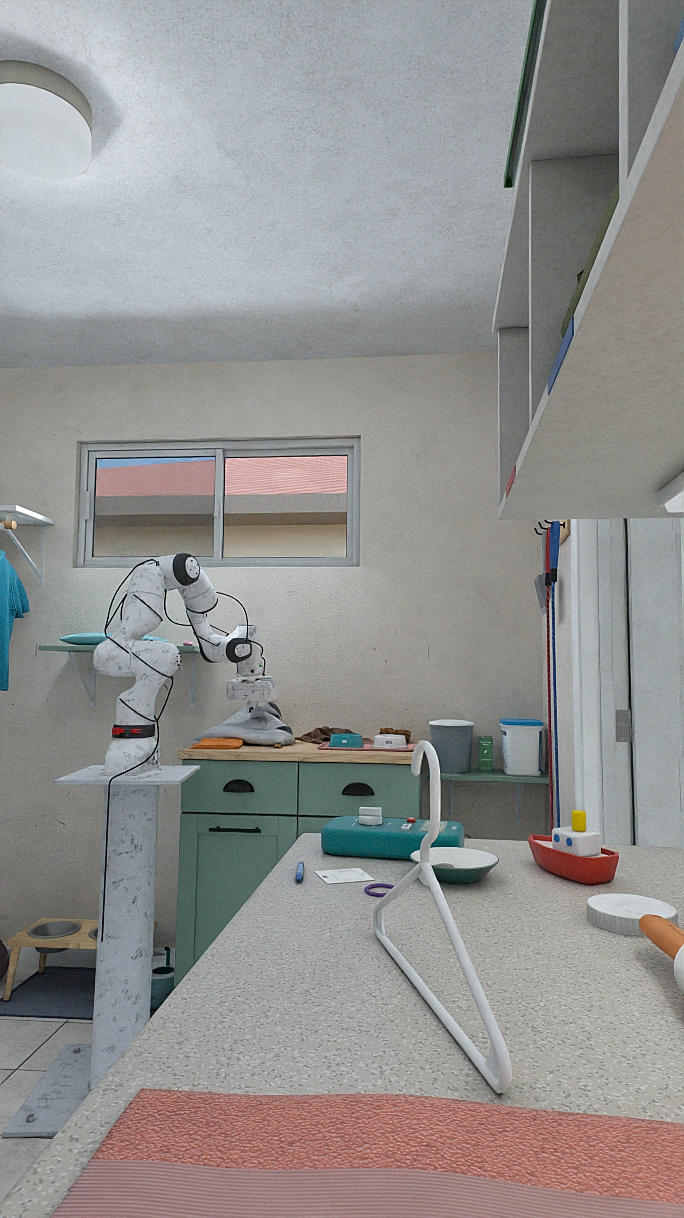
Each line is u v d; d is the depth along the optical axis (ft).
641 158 1.241
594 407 2.285
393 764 8.078
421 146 6.251
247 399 10.474
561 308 2.655
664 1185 1.269
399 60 5.406
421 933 2.462
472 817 9.655
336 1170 1.289
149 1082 1.577
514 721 9.132
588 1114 1.454
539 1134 1.389
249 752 8.211
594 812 7.029
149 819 7.299
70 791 10.269
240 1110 1.449
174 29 5.185
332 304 8.879
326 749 8.431
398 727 9.856
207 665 10.211
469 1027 1.825
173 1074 1.607
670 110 1.100
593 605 7.191
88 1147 1.371
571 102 2.448
